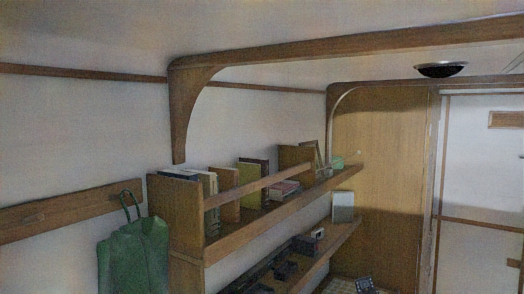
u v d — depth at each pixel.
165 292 0.801
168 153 0.915
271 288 1.181
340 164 1.831
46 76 0.635
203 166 1.044
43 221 0.633
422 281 2.039
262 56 0.699
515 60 0.974
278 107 1.432
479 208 2.478
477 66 1.117
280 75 1.344
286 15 0.464
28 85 0.610
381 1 0.403
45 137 0.641
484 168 2.425
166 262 0.802
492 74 1.430
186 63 0.830
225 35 0.592
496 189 2.401
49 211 0.641
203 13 0.449
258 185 1.019
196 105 0.996
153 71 0.846
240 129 1.201
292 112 1.550
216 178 0.920
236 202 1.004
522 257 2.273
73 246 0.704
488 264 2.494
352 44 0.587
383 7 0.428
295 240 1.519
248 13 0.452
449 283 2.667
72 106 0.681
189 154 0.986
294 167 1.232
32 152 0.624
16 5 0.408
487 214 2.454
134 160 0.821
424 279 2.180
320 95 1.830
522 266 2.277
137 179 0.812
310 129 1.745
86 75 0.686
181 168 0.962
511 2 0.415
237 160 1.199
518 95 2.258
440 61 0.976
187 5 0.412
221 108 1.099
